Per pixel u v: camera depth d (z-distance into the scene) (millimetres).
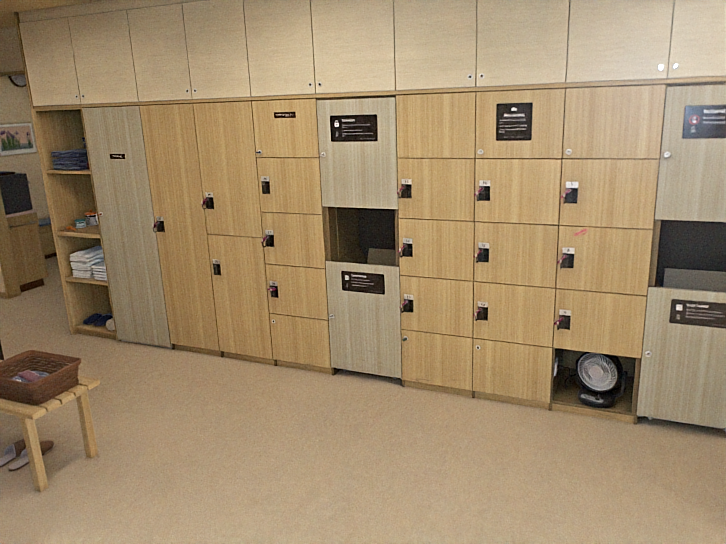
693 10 2753
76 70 4298
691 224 3433
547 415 3500
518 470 3000
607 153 3051
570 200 3179
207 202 4133
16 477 3102
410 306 3739
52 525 2733
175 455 3243
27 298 6074
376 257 4252
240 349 4358
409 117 3413
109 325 4910
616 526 2590
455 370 3709
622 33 2889
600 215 3141
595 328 3301
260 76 3724
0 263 5988
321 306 3982
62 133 4787
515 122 3187
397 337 3812
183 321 4510
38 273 6434
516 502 2766
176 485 2986
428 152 3422
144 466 3155
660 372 3224
